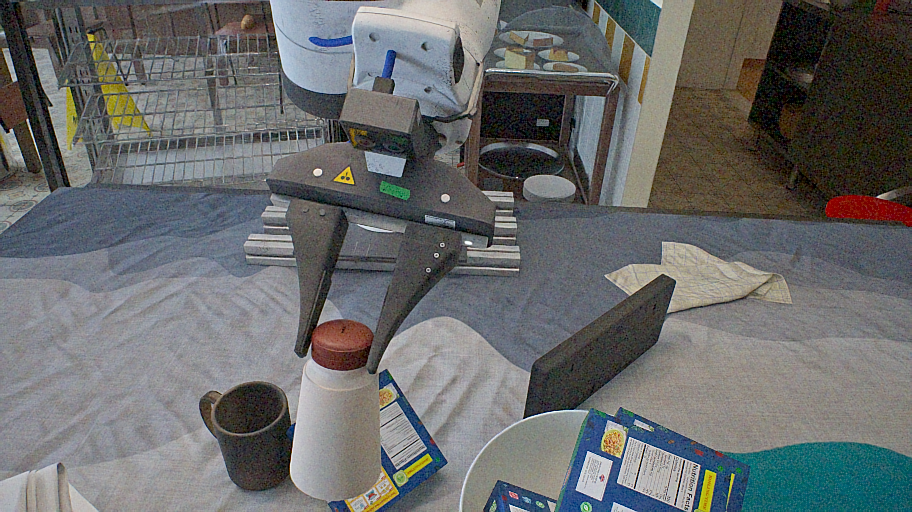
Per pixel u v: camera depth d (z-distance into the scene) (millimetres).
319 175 386
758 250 1154
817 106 2855
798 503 683
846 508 678
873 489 701
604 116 2048
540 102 2947
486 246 392
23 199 2771
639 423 566
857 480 712
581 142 2797
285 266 1048
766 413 800
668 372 861
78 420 744
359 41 362
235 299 964
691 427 776
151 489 668
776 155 3563
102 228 1130
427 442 682
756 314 983
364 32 356
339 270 1044
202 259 1056
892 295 1043
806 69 3188
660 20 1766
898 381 859
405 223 392
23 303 933
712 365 877
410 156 367
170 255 1062
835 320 977
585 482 495
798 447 753
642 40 1913
